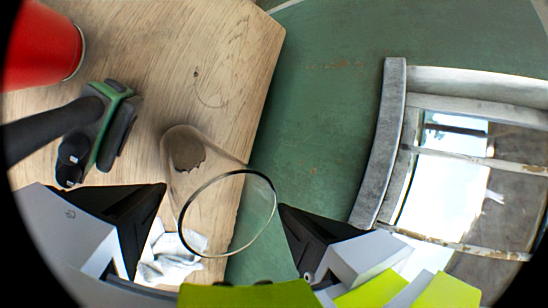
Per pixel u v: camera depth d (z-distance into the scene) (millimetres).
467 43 113
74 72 66
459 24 120
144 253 112
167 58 154
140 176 136
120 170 116
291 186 244
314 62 282
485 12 88
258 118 274
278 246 220
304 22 332
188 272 153
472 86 131
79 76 75
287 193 244
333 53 259
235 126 242
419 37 163
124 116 67
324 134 233
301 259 62
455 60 125
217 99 214
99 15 78
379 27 210
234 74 230
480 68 99
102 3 76
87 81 83
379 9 215
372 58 210
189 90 182
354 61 229
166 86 158
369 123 193
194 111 190
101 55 92
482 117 141
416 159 216
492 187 695
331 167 211
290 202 235
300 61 306
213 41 196
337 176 201
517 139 489
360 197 152
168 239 149
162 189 69
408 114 235
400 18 187
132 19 110
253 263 239
